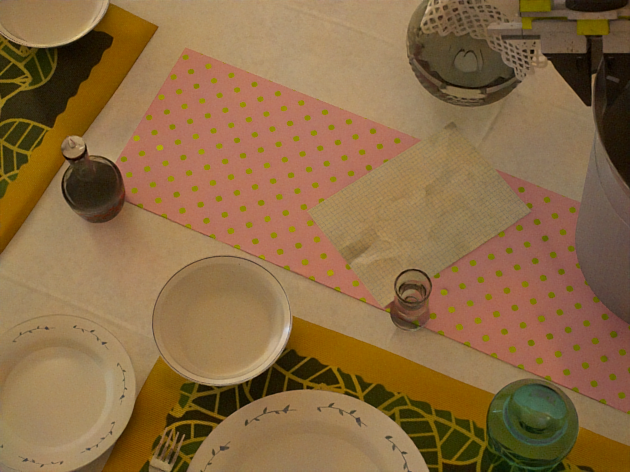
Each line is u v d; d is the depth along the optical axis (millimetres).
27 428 1445
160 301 1469
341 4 1692
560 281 1516
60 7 1687
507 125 1610
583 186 1572
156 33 1677
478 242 1539
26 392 1464
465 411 1450
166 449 1432
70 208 1569
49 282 1527
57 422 1448
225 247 1544
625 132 1502
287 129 1610
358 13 1686
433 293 1512
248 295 1507
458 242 1539
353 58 1656
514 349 1481
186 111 1623
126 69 1651
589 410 1451
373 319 1501
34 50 1665
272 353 1444
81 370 1474
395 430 1421
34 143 1606
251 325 1492
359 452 1426
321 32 1674
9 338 1480
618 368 1469
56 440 1439
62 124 1617
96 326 1484
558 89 1632
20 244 1549
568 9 1255
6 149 1603
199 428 1446
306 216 1557
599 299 1502
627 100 1439
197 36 1674
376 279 1520
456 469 1421
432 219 1553
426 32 1432
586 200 1427
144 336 1496
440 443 1434
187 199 1569
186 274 1485
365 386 1464
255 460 1424
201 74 1646
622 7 1243
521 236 1542
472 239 1540
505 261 1528
